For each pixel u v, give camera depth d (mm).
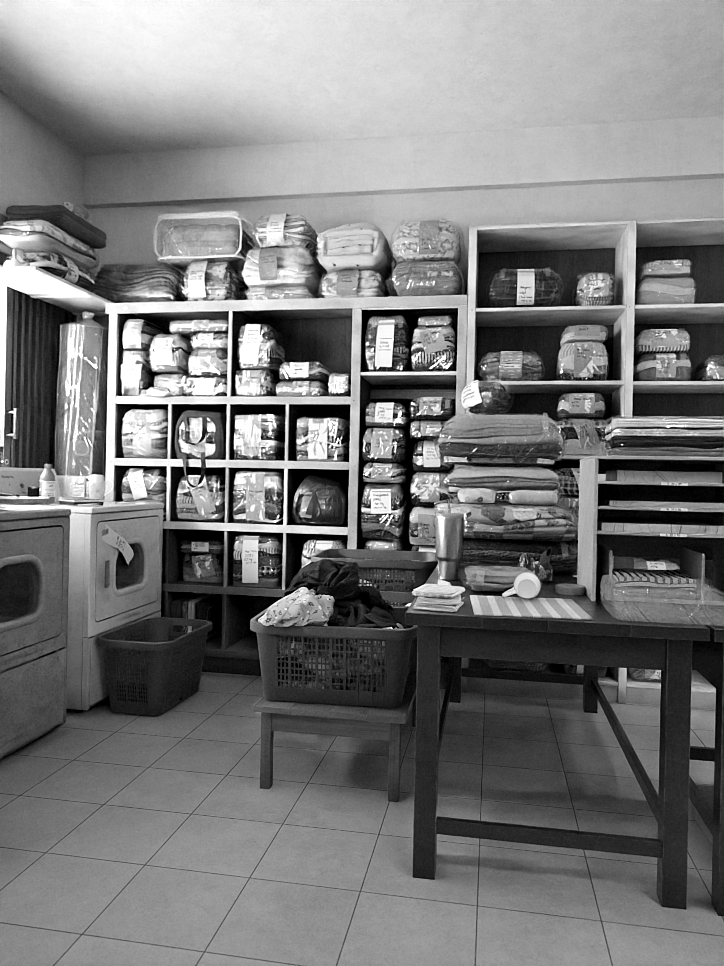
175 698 3234
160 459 3851
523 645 1852
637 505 2117
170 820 2179
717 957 1599
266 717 2411
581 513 2376
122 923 1675
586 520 2247
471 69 3300
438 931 1670
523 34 3034
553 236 3632
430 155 3922
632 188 3796
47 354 4048
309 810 2264
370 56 3216
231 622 3878
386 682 2382
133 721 3045
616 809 2317
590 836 1822
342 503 3698
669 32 3000
